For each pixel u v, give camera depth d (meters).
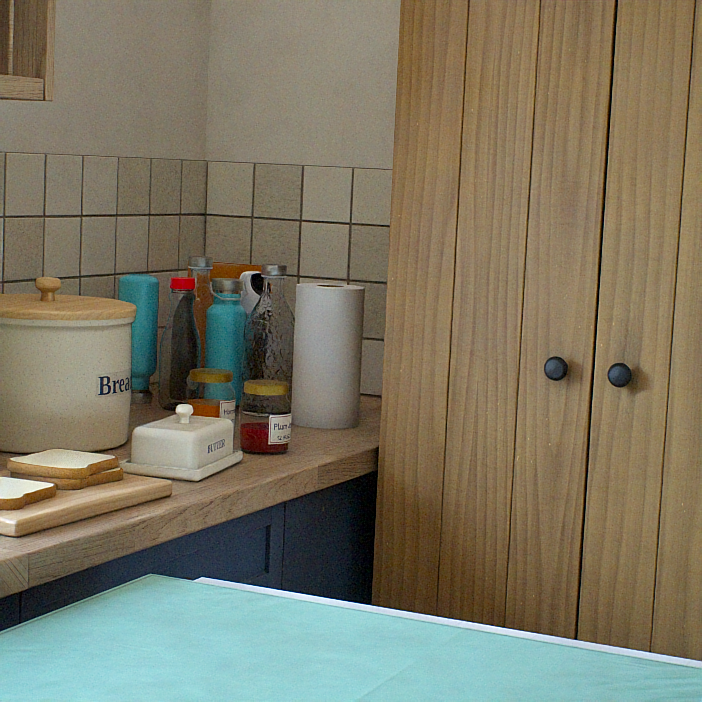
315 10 3.009
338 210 3.013
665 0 2.215
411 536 2.452
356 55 2.979
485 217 2.357
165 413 2.700
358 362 2.639
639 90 2.241
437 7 2.363
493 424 2.378
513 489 2.372
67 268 2.764
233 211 3.112
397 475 2.454
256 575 2.274
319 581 2.435
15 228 2.627
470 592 2.416
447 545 2.426
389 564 2.472
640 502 2.289
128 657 1.556
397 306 2.431
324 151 3.024
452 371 2.400
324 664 1.562
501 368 2.365
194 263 2.836
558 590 2.354
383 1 2.947
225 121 3.113
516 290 2.345
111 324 2.304
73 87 2.745
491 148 2.344
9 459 1.994
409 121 2.397
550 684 1.533
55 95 2.703
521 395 2.355
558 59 2.289
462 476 2.406
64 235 2.748
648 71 2.233
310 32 3.017
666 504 2.272
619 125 2.257
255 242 3.096
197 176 3.105
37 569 1.740
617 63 2.251
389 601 2.477
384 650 1.616
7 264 2.618
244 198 3.099
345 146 3.004
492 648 1.640
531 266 2.332
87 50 2.770
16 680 1.473
